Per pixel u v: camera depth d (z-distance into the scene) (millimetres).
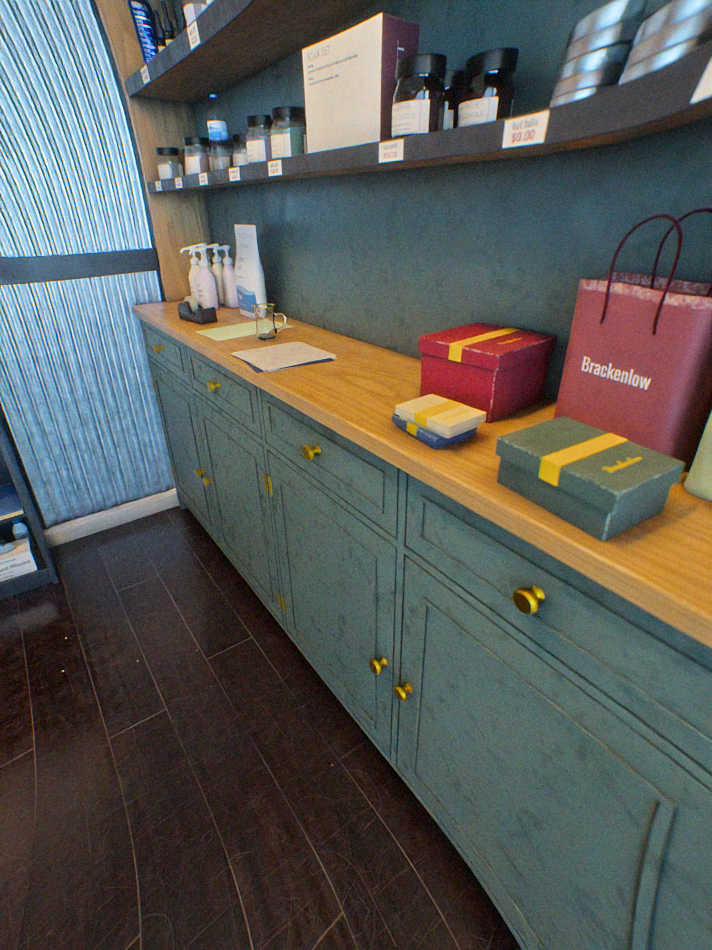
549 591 589
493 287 908
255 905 992
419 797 1059
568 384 714
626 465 529
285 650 1539
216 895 1008
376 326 1220
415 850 1055
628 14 599
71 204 1654
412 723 983
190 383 1557
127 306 1882
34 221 1626
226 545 1763
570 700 612
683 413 601
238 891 1010
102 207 1702
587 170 715
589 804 640
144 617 1676
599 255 735
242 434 1304
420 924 967
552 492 556
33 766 1243
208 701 1385
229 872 1034
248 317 1583
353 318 1289
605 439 586
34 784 1208
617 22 599
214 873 1035
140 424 2080
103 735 1300
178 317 1614
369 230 1139
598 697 574
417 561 801
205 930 975
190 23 1204
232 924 976
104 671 1481
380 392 936
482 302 938
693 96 456
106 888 1038
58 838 1114
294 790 1167
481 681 753
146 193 1773
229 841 1078
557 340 834
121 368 1945
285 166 985
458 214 923
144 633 1612
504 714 730
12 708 1383
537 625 622
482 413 720
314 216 1299
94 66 1584
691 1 542
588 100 512
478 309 951
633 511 523
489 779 814
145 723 1328
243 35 1080
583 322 670
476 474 649
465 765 863
